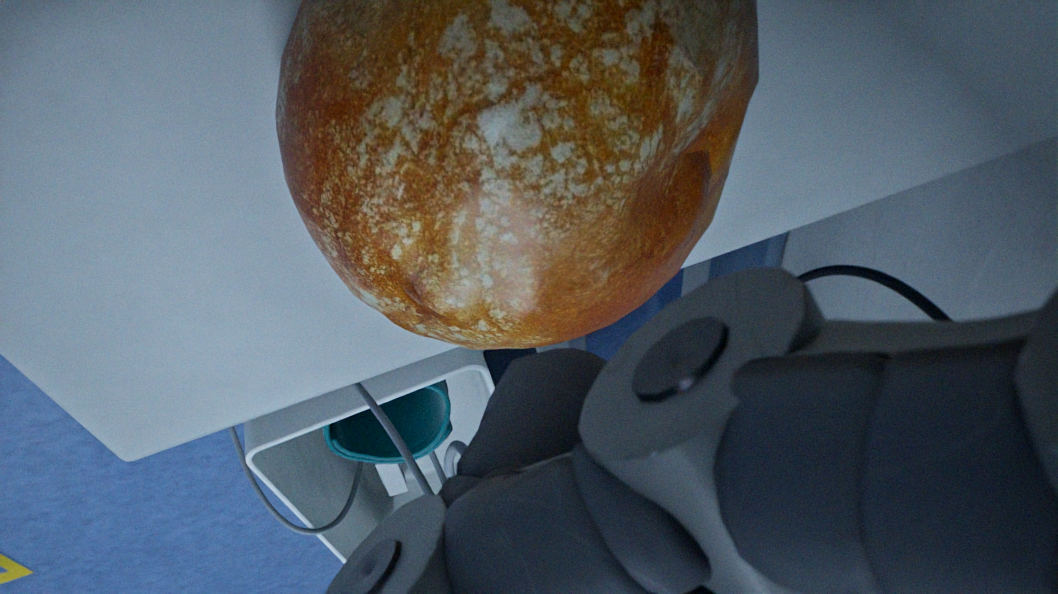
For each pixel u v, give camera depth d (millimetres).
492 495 53
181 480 1695
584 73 117
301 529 576
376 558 62
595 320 162
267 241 191
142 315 203
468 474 64
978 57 191
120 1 139
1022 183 542
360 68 125
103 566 1940
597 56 116
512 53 116
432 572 55
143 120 158
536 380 66
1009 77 198
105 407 230
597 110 120
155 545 1908
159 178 170
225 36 148
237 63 153
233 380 232
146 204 175
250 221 185
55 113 153
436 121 123
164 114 158
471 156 124
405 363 243
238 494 1793
